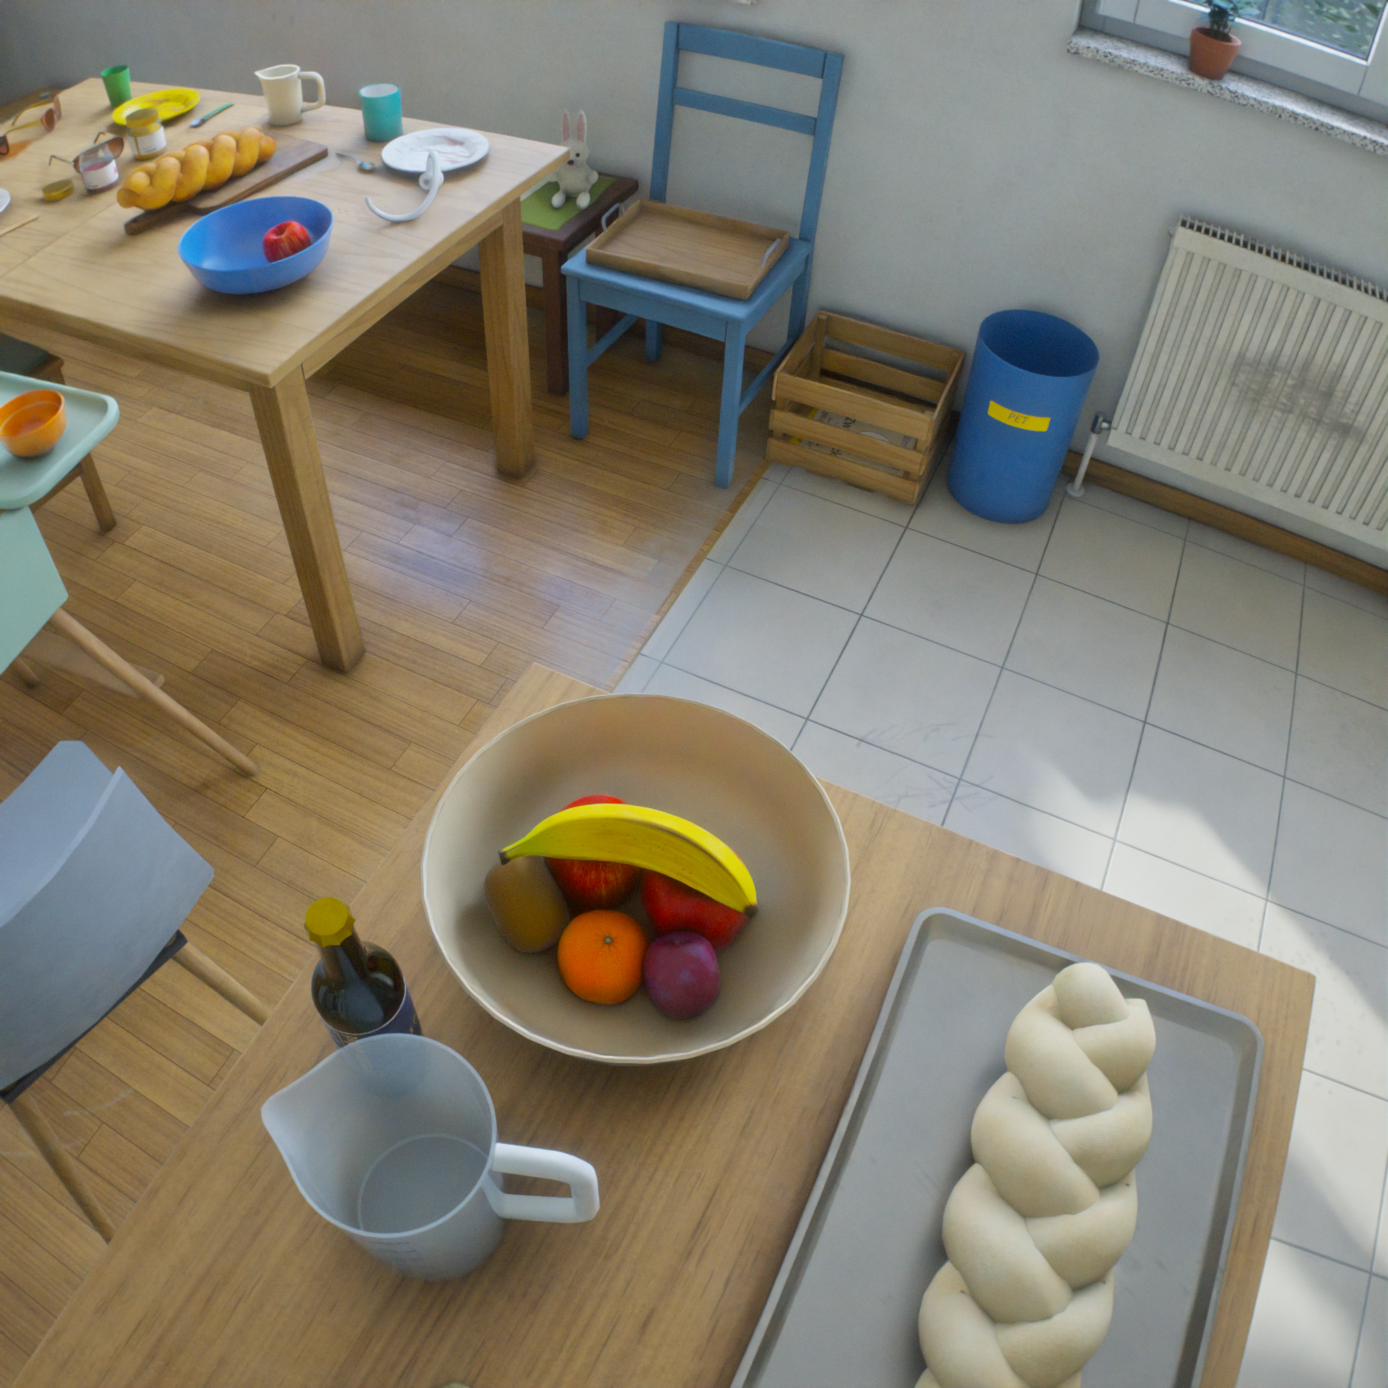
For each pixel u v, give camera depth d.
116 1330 0.588
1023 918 0.809
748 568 2.351
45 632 1.811
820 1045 0.742
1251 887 1.881
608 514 2.444
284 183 1.907
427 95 2.656
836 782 2.005
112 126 2.138
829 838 0.761
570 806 0.773
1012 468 2.362
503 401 2.365
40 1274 1.371
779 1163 0.688
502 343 2.251
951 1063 0.733
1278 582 2.404
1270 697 2.176
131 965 1.141
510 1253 0.643
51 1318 1.332
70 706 2.046
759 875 0.806
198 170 1.791
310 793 1.945
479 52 2.507
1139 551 2.444
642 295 2.234
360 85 2.713
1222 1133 0.698
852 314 2.597
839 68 2.128
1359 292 1.906
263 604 2.238
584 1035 0.718
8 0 2.960
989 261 2.345
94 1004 1.109
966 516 2.490
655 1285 0.635
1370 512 2.204
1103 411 2.467
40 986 0.990
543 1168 0.550
